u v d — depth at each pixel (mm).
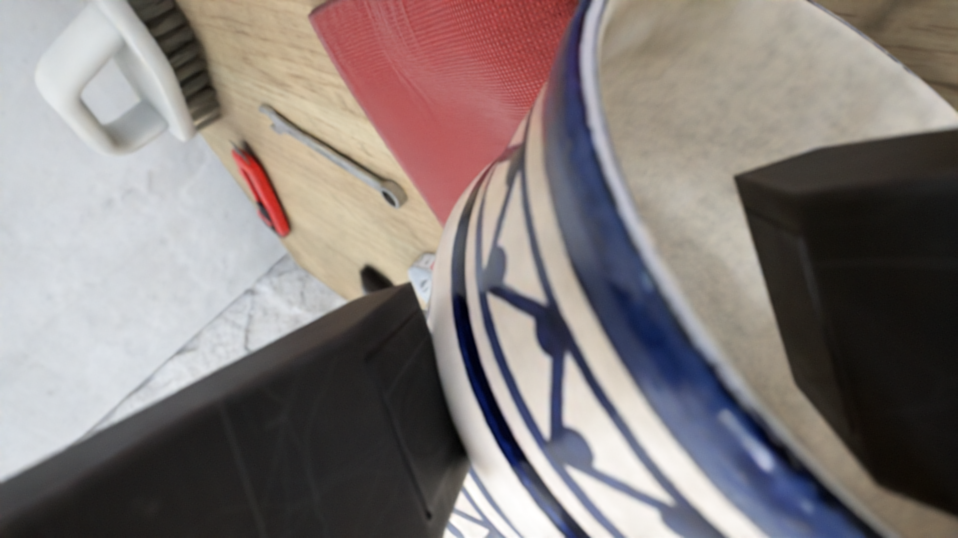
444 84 192
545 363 52
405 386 60
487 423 62
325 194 424
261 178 495
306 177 427
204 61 390
